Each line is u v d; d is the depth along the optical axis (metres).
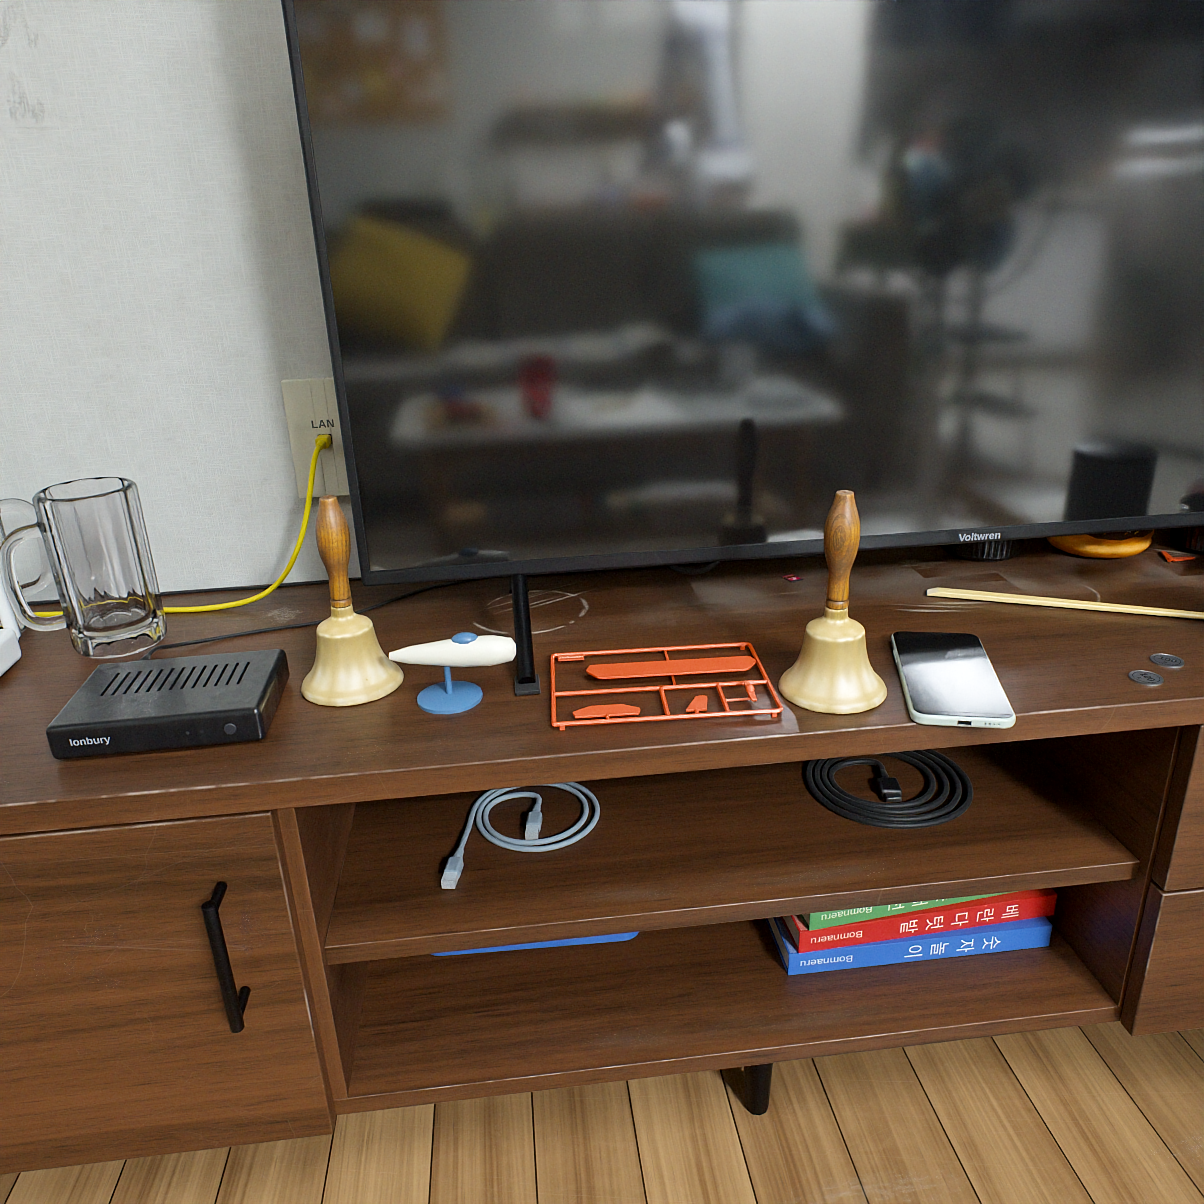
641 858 0.838
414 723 0.725
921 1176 0.849
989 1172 0.850
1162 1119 0.893
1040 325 0.806
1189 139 0.763
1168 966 0.816
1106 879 0.812
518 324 0.759
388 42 0.678
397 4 0.671
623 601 0.937
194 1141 0.769
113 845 0.662
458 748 0.688
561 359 0.773
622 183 0.729
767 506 0.839
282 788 0.660
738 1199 0.836
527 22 0.683
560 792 0.939
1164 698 0.717
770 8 0.697
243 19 0.846
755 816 0.890
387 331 0.750
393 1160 0.883
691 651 0.825
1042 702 0.719
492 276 0.744
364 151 0.702
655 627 0.875
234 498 1.001
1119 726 0.718
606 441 0.802
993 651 0.803
